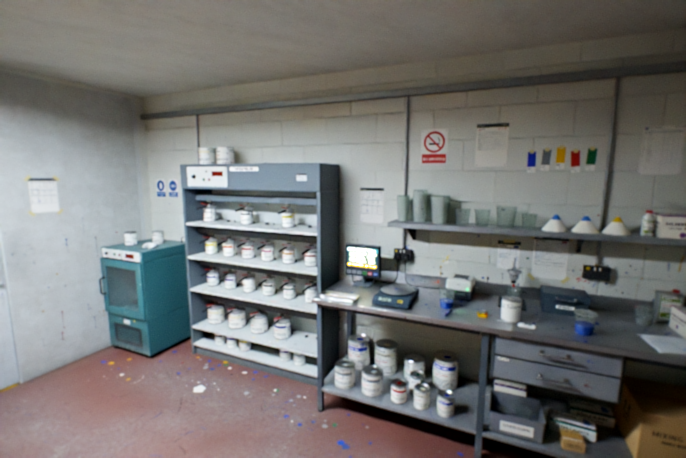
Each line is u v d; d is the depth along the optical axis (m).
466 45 2.291
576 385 1.928
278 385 3.004
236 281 3.441
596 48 2.185
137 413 2.640
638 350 1.775
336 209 2.983
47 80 3.045
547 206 2.407
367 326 3.091
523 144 2.416
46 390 2.917
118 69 2.847
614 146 2.214
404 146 2.750
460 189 2.623
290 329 3.232
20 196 2.928
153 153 3.885
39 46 2.349
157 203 3.965
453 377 2.595
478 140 2.526
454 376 2.598
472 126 2.532
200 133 3.574
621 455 2.006
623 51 2.134
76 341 3.392
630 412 2.064
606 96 2.197
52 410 2.669
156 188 3.935
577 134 2.284
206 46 2.333
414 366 2.695
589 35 2.121
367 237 2.979
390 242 2.902
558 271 2.431
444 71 2.560
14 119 2.860
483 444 2.351
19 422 2.537
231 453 2.263
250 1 1.731
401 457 2.238
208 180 3.112
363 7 1.786
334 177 2.909
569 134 2.301
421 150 2.698
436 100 2.608
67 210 3.249
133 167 3.796
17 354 2.976
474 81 2.488
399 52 2.426
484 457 2.242
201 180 3.157
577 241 2.353
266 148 3.274
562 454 2.011
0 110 2.778
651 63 2.089
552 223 2.260
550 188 2.386
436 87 2.549
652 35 2.071
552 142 2.346
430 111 2.636
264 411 2.670
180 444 2.337
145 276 3.297
